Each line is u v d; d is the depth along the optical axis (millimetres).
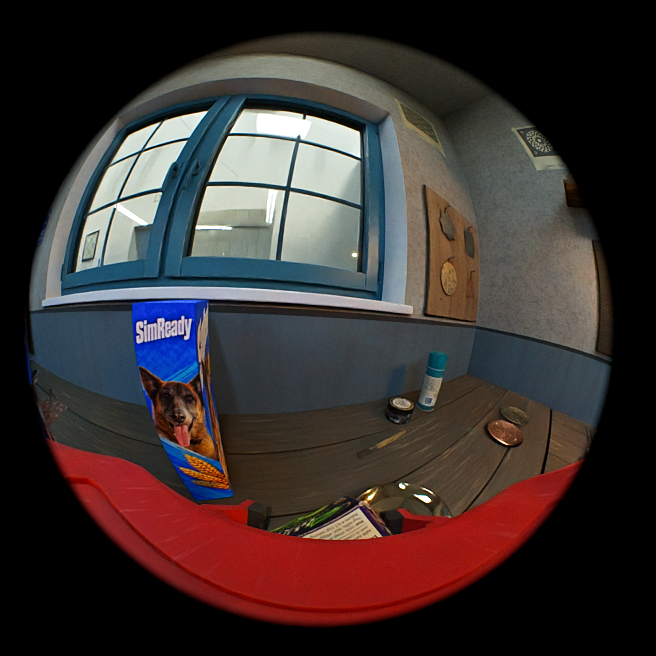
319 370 488
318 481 250
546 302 344
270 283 524
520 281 488
